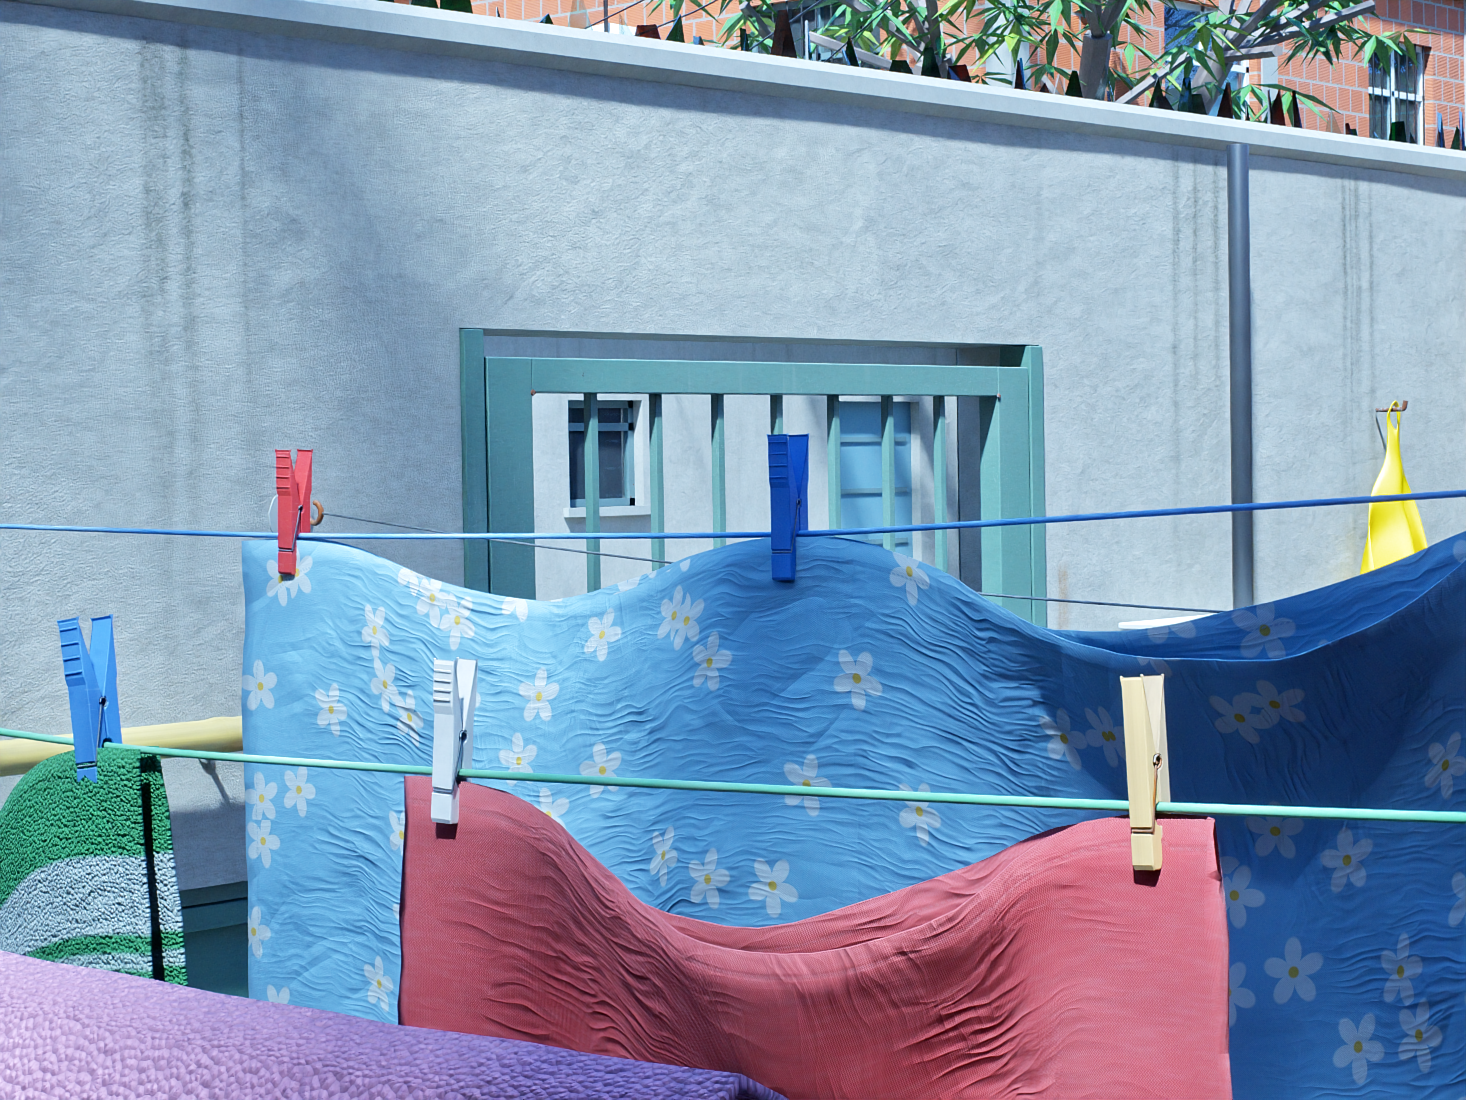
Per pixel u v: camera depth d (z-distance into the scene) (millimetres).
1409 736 1636
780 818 1932
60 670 2885
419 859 1373
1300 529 4624
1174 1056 1098
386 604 2186
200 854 3017
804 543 1917
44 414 2869
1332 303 4689
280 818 2273
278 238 3086
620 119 3474
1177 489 4363
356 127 3167
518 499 3342
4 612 2837
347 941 2226
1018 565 4057
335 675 2225
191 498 3003
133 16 2947
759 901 1944
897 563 1868
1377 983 1662
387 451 3202
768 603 1939
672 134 3541
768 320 3673
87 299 2906
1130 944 1111
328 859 2236
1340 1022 1678
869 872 1894
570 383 3404
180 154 2991
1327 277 4677
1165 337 4337
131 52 2945
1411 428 4883
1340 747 1658
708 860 1968
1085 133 4179
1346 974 1678
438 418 3259
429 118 3246
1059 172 4134
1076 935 1131
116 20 2931
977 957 1148
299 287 3108
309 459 2262
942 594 1845
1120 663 1711
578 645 2064
